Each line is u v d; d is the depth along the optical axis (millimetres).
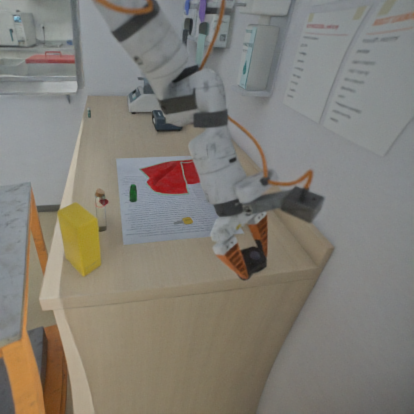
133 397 755
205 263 574
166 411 835
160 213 708
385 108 443
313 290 619
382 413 534
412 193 418
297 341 686
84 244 491
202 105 401
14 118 1666
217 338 664
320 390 643
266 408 876
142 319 566
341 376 582
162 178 830
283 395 777
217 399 858
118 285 517
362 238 491
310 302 630
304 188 342
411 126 416
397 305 458
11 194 713
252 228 479
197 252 599
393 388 503
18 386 469
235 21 953
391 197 441
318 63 574
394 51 439
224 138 413
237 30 942
